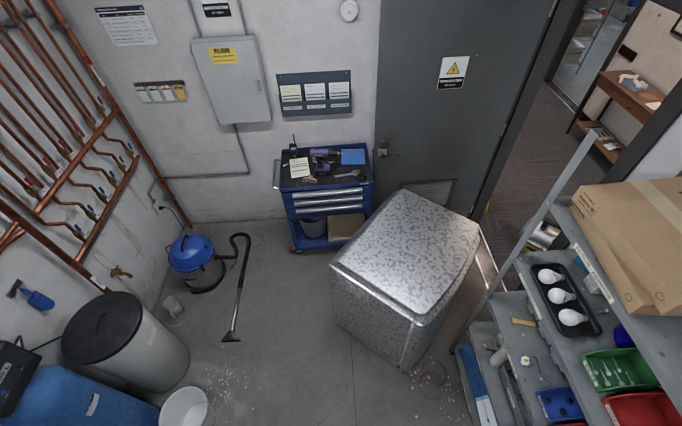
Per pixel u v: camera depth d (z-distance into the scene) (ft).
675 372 2.512
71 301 6.146
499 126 7.439
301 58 6.890
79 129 6.117
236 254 9.596
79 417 4.805
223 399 7.314
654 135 3.919
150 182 8.951
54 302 5.624
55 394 4.431
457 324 8.250
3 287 4.938
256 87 6.988
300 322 8.439
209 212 10.420
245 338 8.214
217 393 7.400
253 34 6.459
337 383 7.445
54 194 5.610
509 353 4.919
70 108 6.388
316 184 7.676
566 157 12.363
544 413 4.363
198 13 6.167
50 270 5.745
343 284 6.337
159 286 9.088
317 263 9.620
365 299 6.111
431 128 7.393
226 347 8.082
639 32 11.071
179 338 8.278
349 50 6.812
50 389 4.411
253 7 6.135
